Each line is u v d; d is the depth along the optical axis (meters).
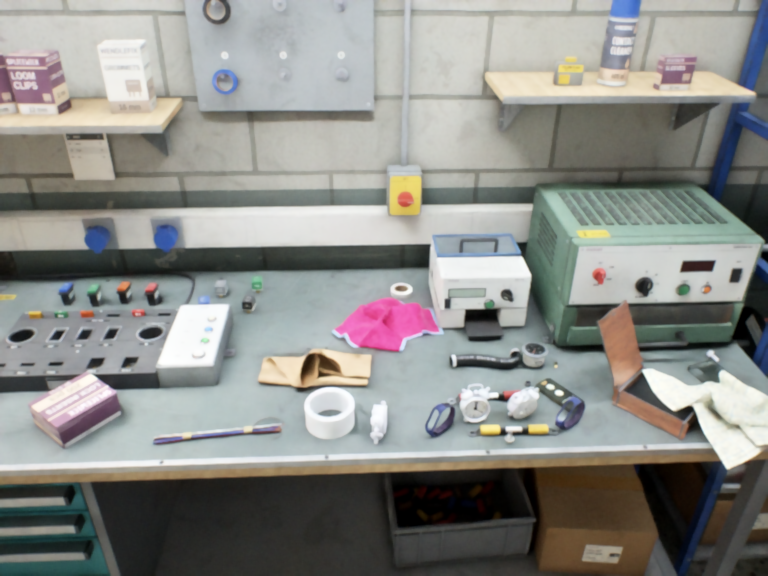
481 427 1.304
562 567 1.838
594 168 1.773
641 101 1.455
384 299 1.697
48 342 1.493
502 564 1.871
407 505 1.980
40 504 1.282
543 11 1.556
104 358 1.448
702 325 1.524
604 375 1.479
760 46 1.574
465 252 1.720
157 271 1.854
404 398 1.406
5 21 1.507
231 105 1.616
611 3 1.555
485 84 1.639
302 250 1.858
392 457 1.256
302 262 1.878
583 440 1.301
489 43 1.588
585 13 1.563
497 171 1.763
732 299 1.507
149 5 1.505
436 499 2.022
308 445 1.283
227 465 1.244
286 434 1.309
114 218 1.726
